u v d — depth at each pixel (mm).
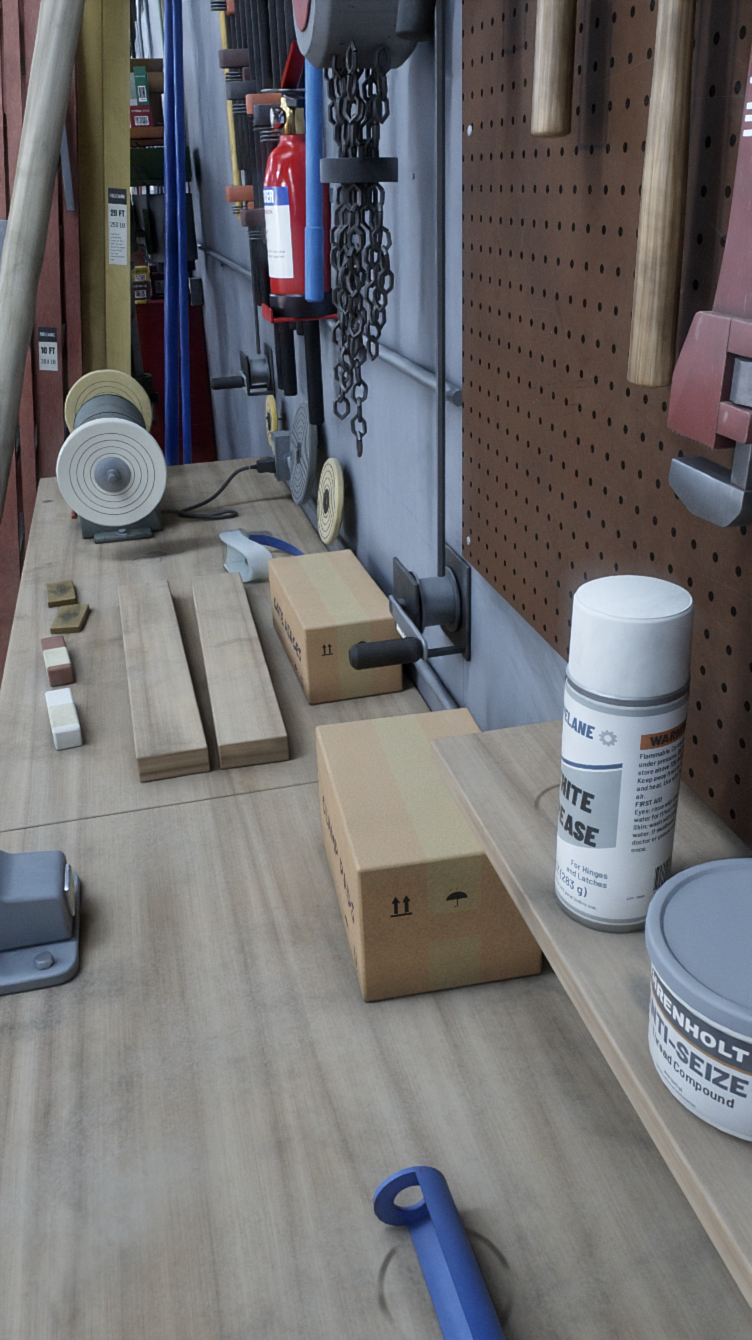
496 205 889
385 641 1112
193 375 4312
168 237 3495
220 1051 890
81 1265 715
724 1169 457
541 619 917
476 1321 617
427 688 1449
